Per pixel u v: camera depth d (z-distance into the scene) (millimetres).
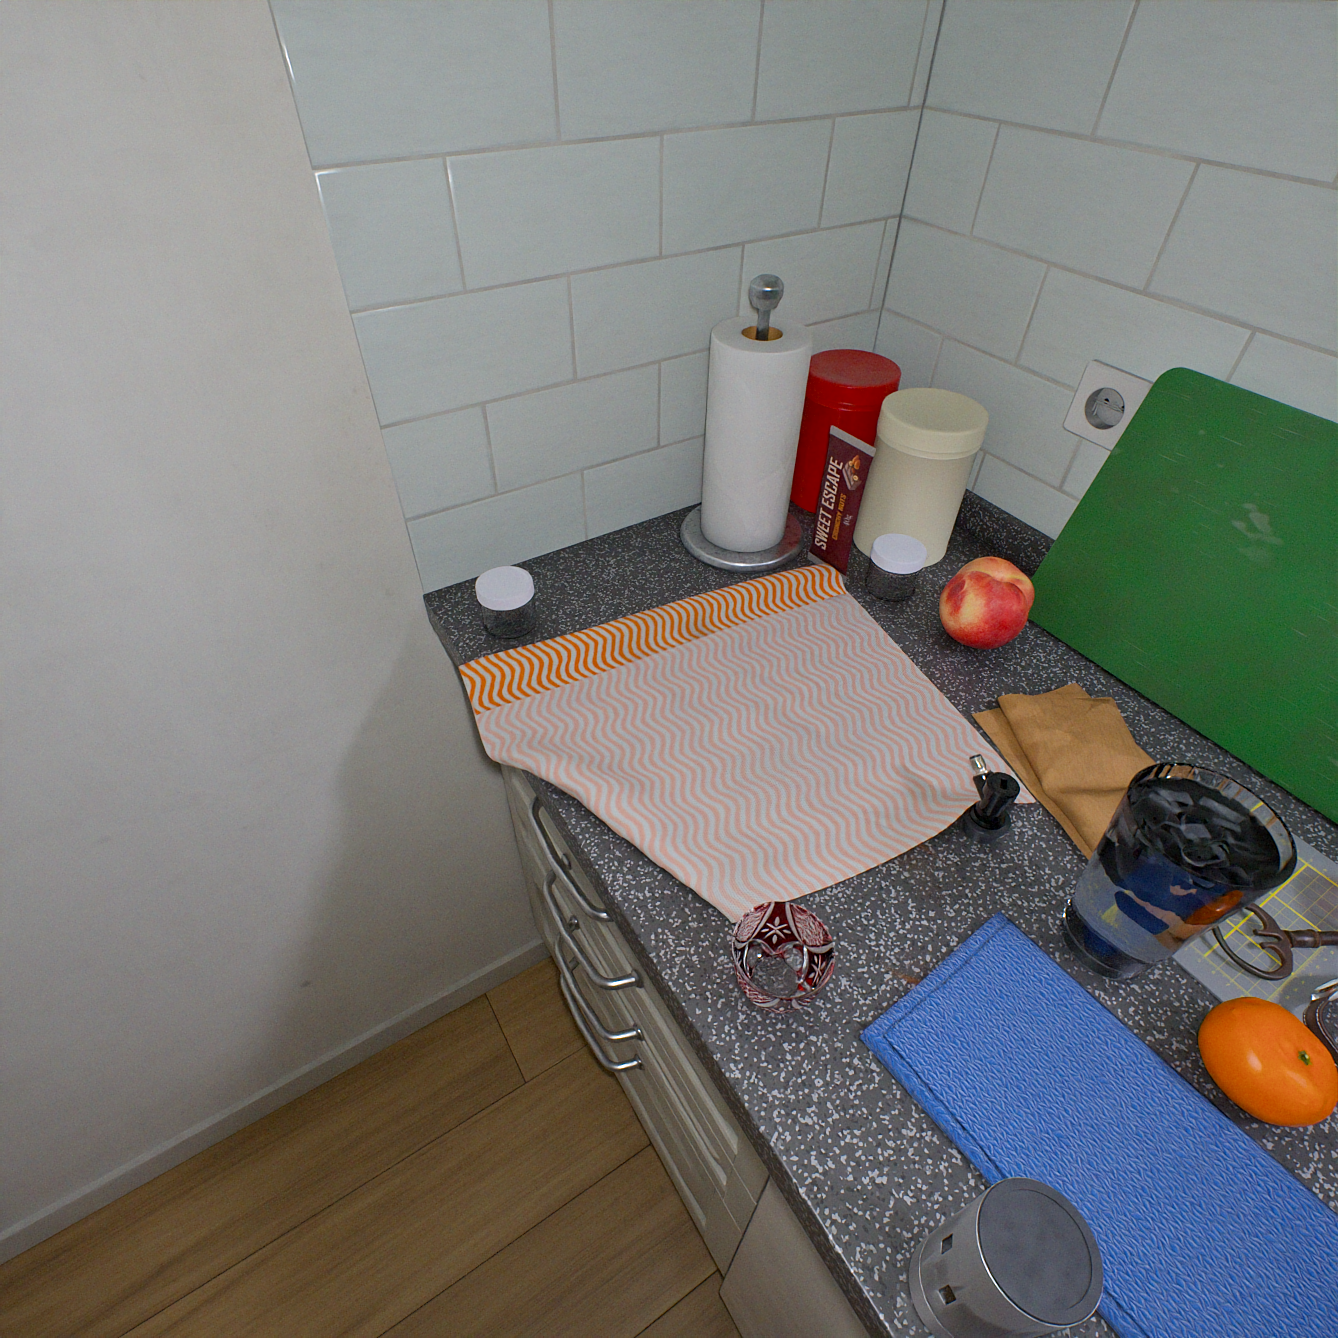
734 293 800
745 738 672
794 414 759
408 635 840
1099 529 727
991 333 813
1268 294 598
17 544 588
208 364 584
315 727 847
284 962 1064
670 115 657
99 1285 1101
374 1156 1221
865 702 706
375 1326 1072
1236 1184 432
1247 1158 442
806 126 731
